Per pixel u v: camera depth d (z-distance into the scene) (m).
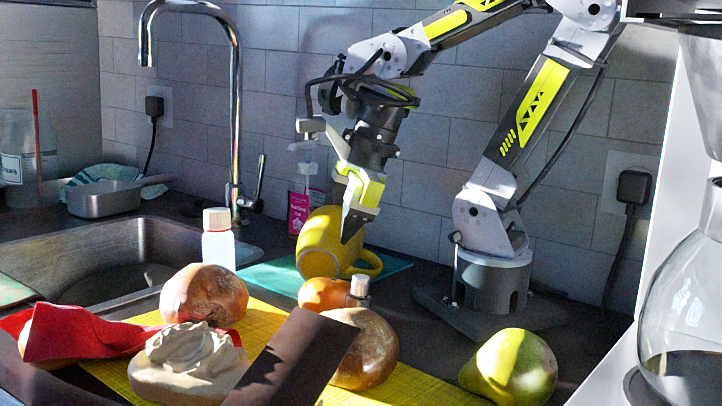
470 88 0.941
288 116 1.152
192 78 1.282
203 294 0.729
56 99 1.275
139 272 1.082
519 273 0.794
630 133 0.823
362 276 0.738
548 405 0.632
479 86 0.932
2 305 0.771
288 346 0.607
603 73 0.757
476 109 0.940
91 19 1.305
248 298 0.772
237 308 0.746
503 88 0.911
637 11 0.419
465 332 0.772
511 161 0.767
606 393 0.510
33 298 0.799
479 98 0.935
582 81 0.847
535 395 0.583
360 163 0.858
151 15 0.931
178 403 0.575
